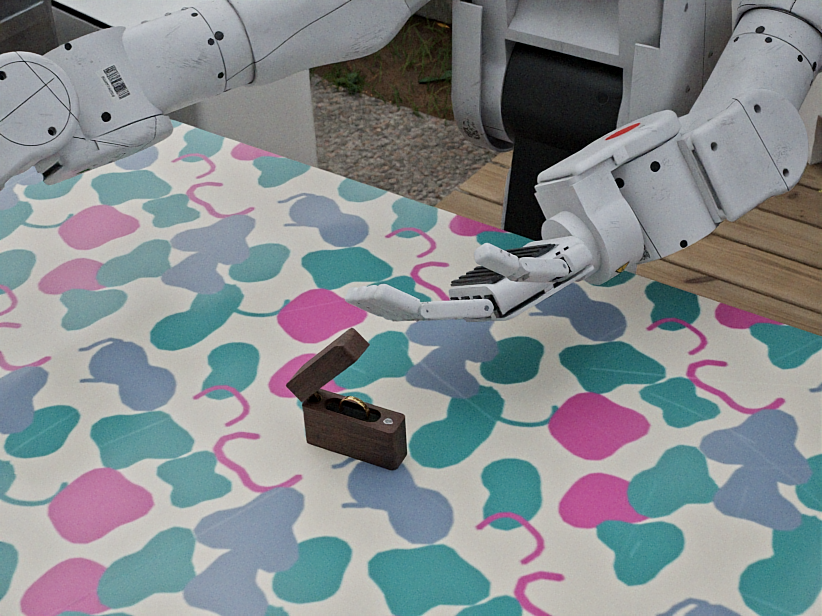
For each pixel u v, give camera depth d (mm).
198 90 1115
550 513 902
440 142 2889
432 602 846
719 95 1069
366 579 863
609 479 925
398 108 3012
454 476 934
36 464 962
